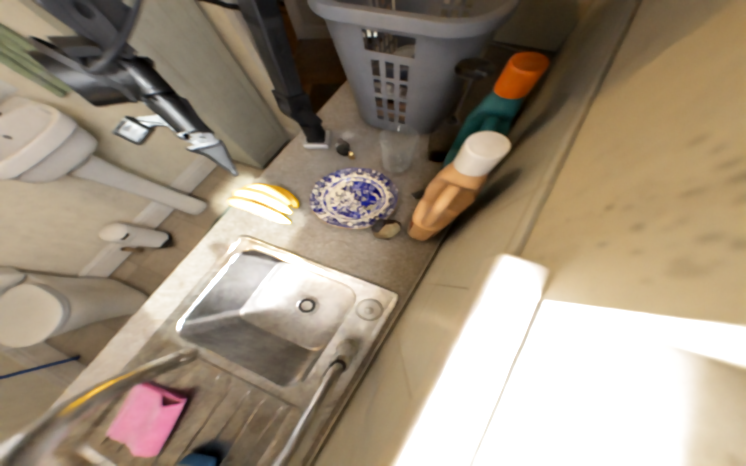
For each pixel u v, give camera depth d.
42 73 0.823
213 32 0.940
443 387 0.095
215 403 0.395
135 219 1.401
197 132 0.284
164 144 1.321
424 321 0.248
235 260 0.481
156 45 0.822
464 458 0.087
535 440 0.087
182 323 0.442
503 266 0.110
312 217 0.495
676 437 0.085
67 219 1.137
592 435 0.087
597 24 0.320
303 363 0.489
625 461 0.084
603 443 0.086
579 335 0.098
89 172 0.967
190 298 0.450
